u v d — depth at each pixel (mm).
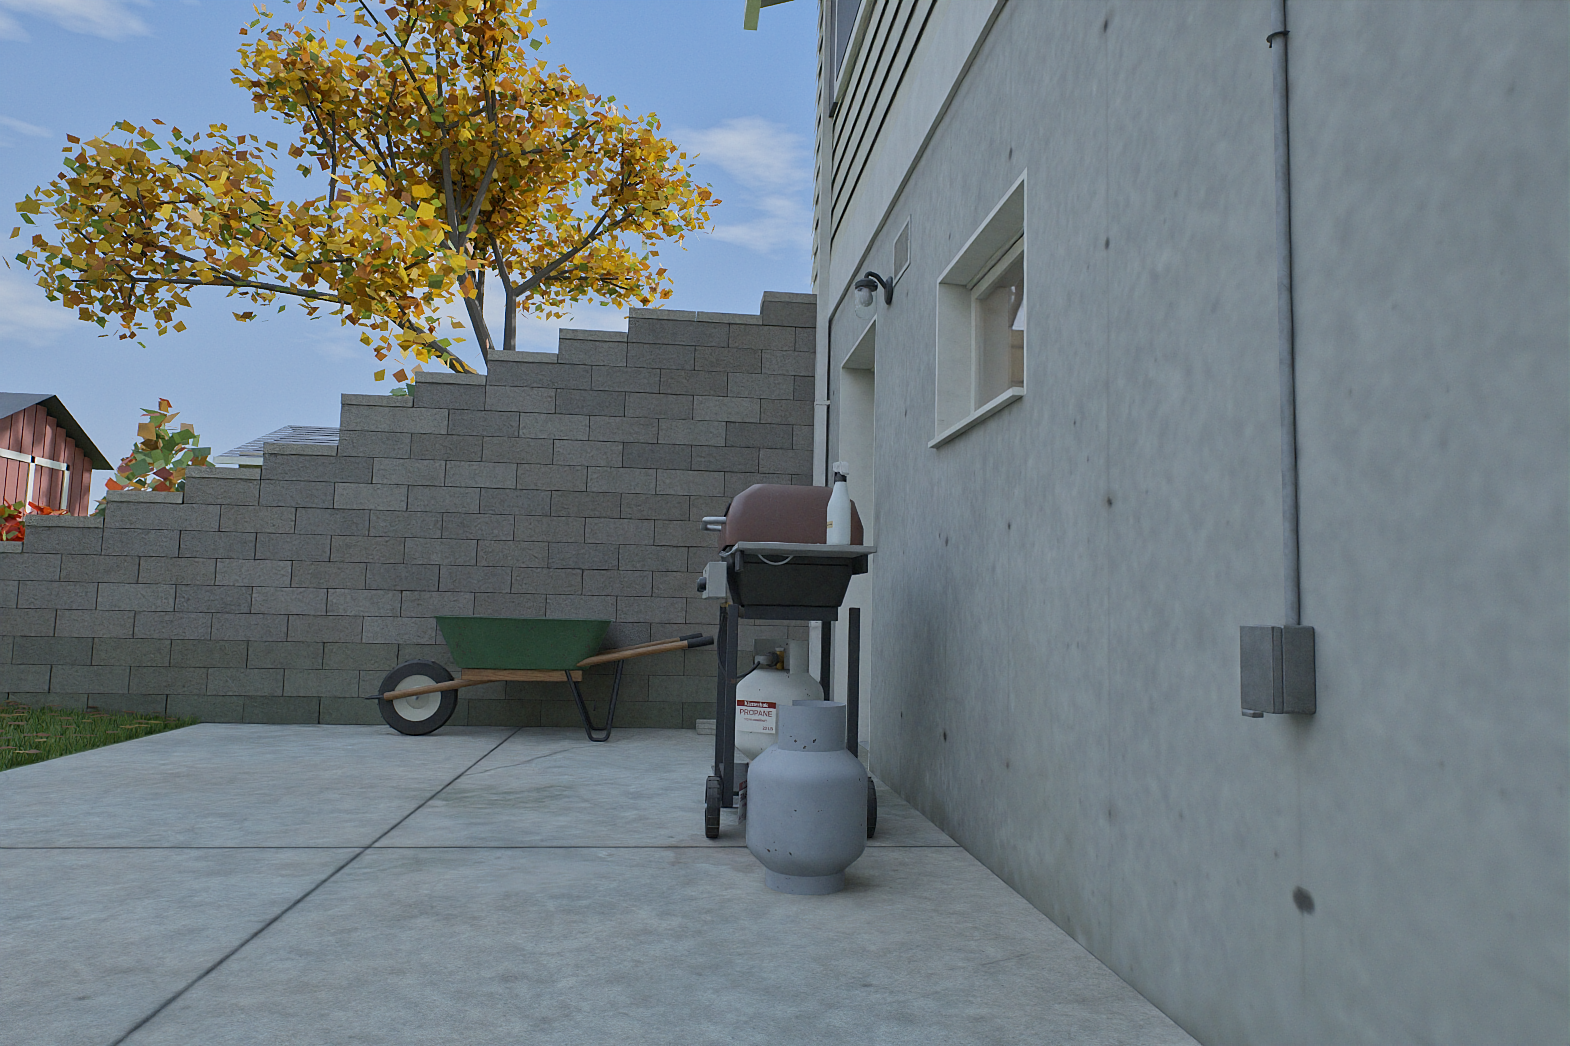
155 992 1728
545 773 4092
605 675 5733
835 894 2435
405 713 5139
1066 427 2277
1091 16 2217
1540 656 1013
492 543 5731
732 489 5919
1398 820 1202
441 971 1860
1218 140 1666
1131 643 1917
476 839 2912
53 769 3900
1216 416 1642
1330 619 1339
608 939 2063
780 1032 1628
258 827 2996
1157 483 1835
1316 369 1387
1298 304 1433
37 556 5450
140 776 3795
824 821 2392
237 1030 1584
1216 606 1621
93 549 5483
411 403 5744
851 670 3099
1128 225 1994
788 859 2389
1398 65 1247
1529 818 1020
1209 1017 1599
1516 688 1041
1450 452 1141
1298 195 1442
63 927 2053
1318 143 1401
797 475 5971
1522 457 1044
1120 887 1926
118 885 2361
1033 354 2507
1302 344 1421
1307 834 1371
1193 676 1685
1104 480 2064
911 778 3605
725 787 3023
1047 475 2383
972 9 3090
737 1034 1616
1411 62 1225
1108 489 2043
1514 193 1066
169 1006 1671
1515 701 1041
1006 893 2481
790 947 2042
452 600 5679
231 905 2229
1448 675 1132
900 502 3941
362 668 5586
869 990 1819
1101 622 2054
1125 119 2025
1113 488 2020
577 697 5116
